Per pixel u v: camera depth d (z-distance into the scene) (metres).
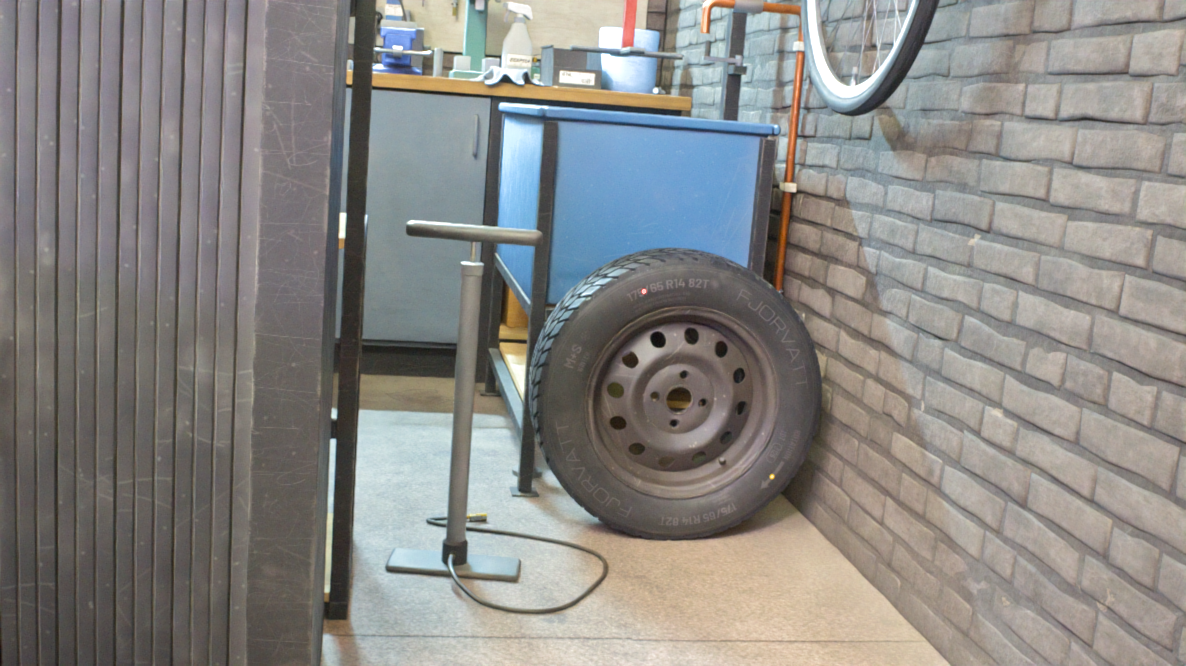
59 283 1.407
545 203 2.676
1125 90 1.635
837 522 2.587
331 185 1.469
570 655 1.985
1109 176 1.669
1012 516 1.878
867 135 2.520
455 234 2.203
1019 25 1.923
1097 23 1.711
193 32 1.380
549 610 2.142
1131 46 1.631
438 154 3.709
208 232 1.421
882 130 2.450
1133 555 1.570
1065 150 1.780
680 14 4.217
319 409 1.465
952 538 2.069
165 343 1.436
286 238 1.424
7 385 1.417
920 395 2.220
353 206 1.930
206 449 1.465
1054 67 1.815
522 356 3.508
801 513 2.806
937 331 2.164
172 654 1.510
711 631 2.121
